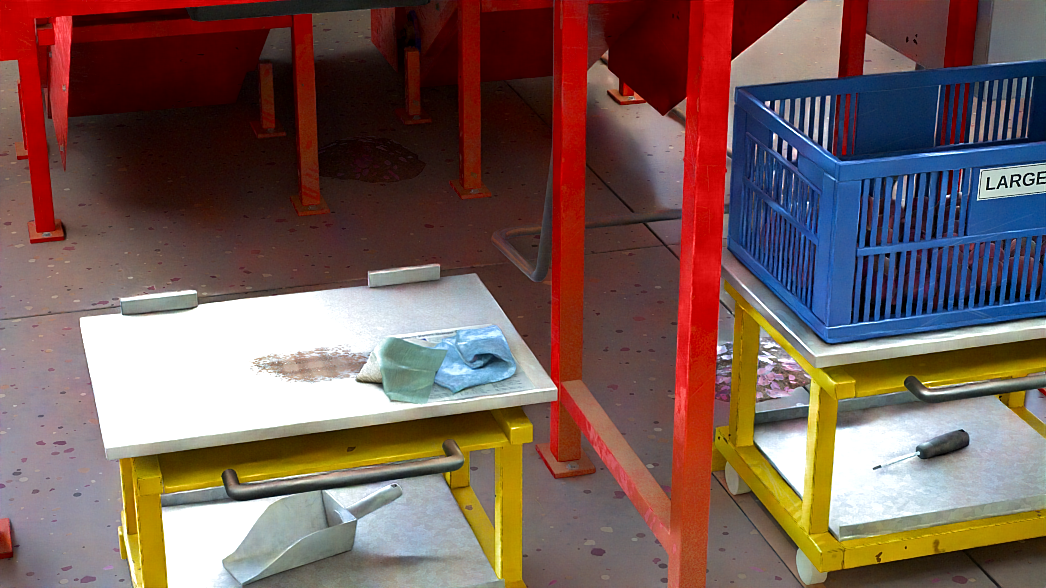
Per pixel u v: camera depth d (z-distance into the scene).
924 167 2.805
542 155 5.070
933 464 3.258
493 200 4.755
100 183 4.863
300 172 4.648
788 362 3.850
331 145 5.090
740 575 3.138
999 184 2.857
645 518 3.017
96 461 3.495
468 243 4.489
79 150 5.099
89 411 3.682
